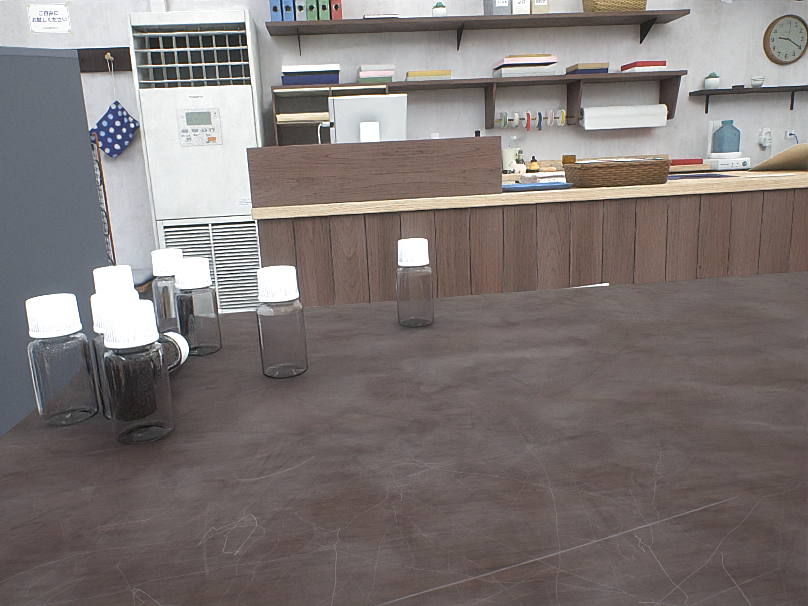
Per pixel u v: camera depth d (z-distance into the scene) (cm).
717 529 27.0
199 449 37.3
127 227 369.2
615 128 387.9
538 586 24.0
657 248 189.6
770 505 28.6
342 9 357.3
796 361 46.9
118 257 372.2
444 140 175.3
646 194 184.1
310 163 172.8
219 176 333.6
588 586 23.9
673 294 70.0
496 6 342.1
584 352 51.5
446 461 34.3
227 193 335.9
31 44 344.1
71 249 174.1
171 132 326.6
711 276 193.3
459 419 39.6
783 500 28.9
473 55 370.1
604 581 24.1
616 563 25.1
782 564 24.6
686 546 26.0
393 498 30.8
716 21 381.1
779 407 39.0
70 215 172.8
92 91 352.2
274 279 47.3
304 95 356.5
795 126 399.9
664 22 374.2
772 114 396.7
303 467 34.4
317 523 29.0
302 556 26.6
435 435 37.5
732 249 192.2
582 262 188.0
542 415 39.6
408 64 367.2
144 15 315.1
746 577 23.9
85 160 172.8
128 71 352.1
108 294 41.6
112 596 24.7
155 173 329.9
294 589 24.6
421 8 361.7
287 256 178.3
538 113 367.3
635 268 190.2
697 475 31.5
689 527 27.2
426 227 180.8
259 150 170.6
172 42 347.8
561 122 369.7
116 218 367.5
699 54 384.1
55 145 168.3
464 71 371.4
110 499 32.0
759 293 68.4
